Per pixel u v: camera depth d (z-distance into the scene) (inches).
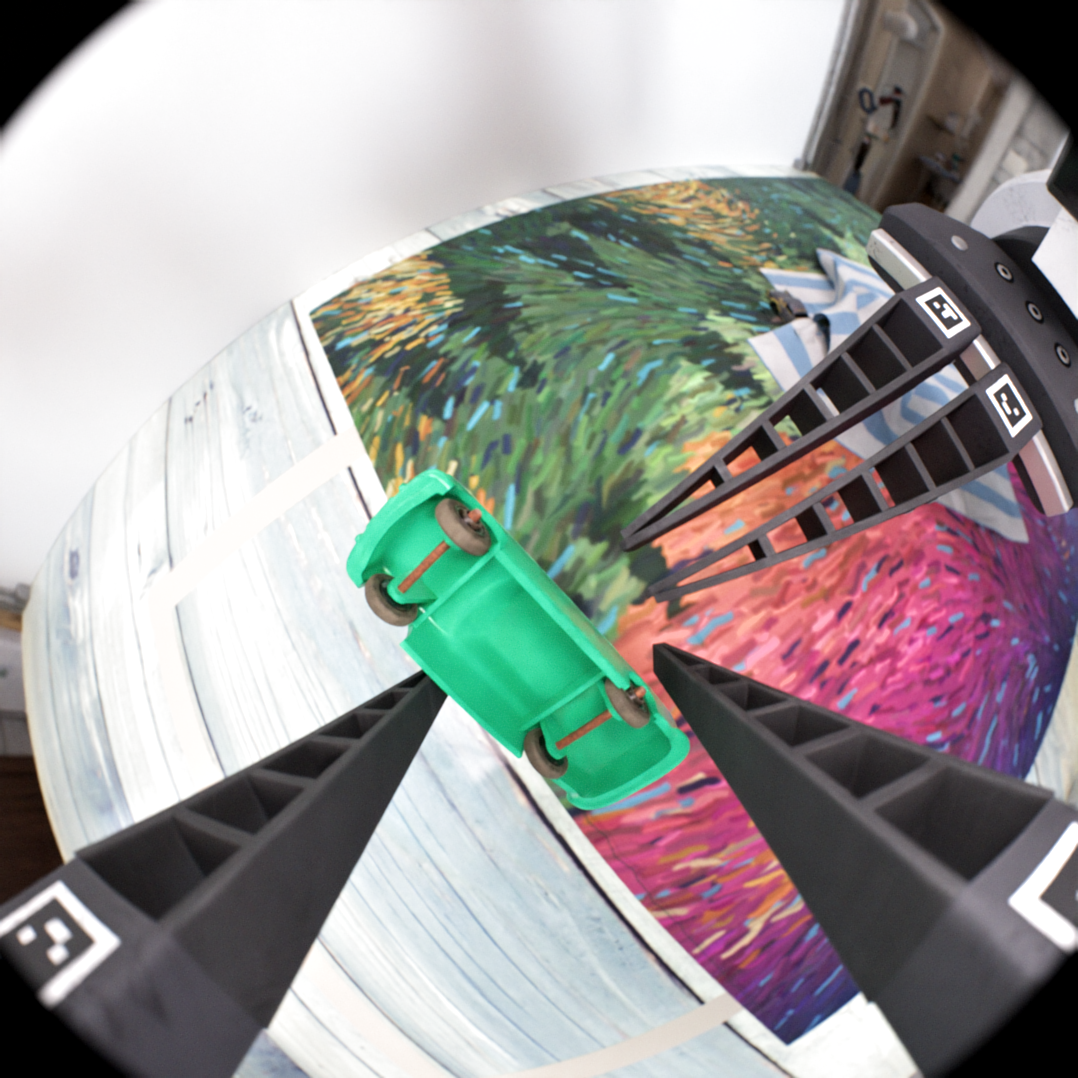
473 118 10.08
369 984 5.16
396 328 11.69
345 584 8.85
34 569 10.40
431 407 10.30
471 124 10.33
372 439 10.13
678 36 7.26
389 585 3.55
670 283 11.58
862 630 7.41
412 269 13.01
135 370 10.21
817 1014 3.34
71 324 6.15
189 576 9.34
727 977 4.73
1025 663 5.88
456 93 8.61
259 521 9.68
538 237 13.13
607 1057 3.92
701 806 6.61
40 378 6.15
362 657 8.25
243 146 6.30
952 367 9.94
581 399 10.00
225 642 8.56
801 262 12.25
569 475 9.28
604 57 8.42
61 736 7.44
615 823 6.68
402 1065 3.73
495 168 13.02
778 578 8.06
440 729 7.64
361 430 10.26
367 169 10.24
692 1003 4.54
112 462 12.03
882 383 2.66
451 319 11.56
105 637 8.90
